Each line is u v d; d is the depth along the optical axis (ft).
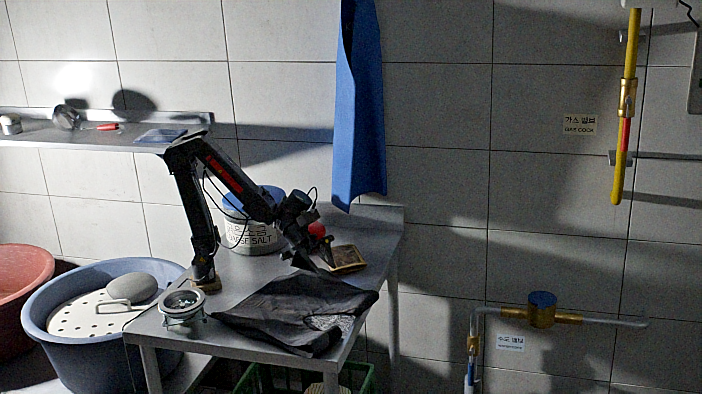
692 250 6.381
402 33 6.388
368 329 7.774
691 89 5.720
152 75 7.322
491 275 7.078
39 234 8.672
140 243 8.249
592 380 7.212
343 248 6.540
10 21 7.575
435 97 6.532
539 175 6.531
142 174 7.851
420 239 7.151
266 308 5.725
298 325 5.445
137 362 6.708
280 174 7.333
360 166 6.903
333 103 6.852
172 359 7.093
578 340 7.077
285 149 7.201
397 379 7.583
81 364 6.567
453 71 6.388
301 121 7.027
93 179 8.085
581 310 6.945
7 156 8.335
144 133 7.053
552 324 6.730
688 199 6.215
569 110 6.220
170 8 6.963
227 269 6.442
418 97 6.579
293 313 5.631
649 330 6.809
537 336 7.196
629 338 6.903
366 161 6.897
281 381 8.165
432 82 6.484
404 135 6.767
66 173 8.167
